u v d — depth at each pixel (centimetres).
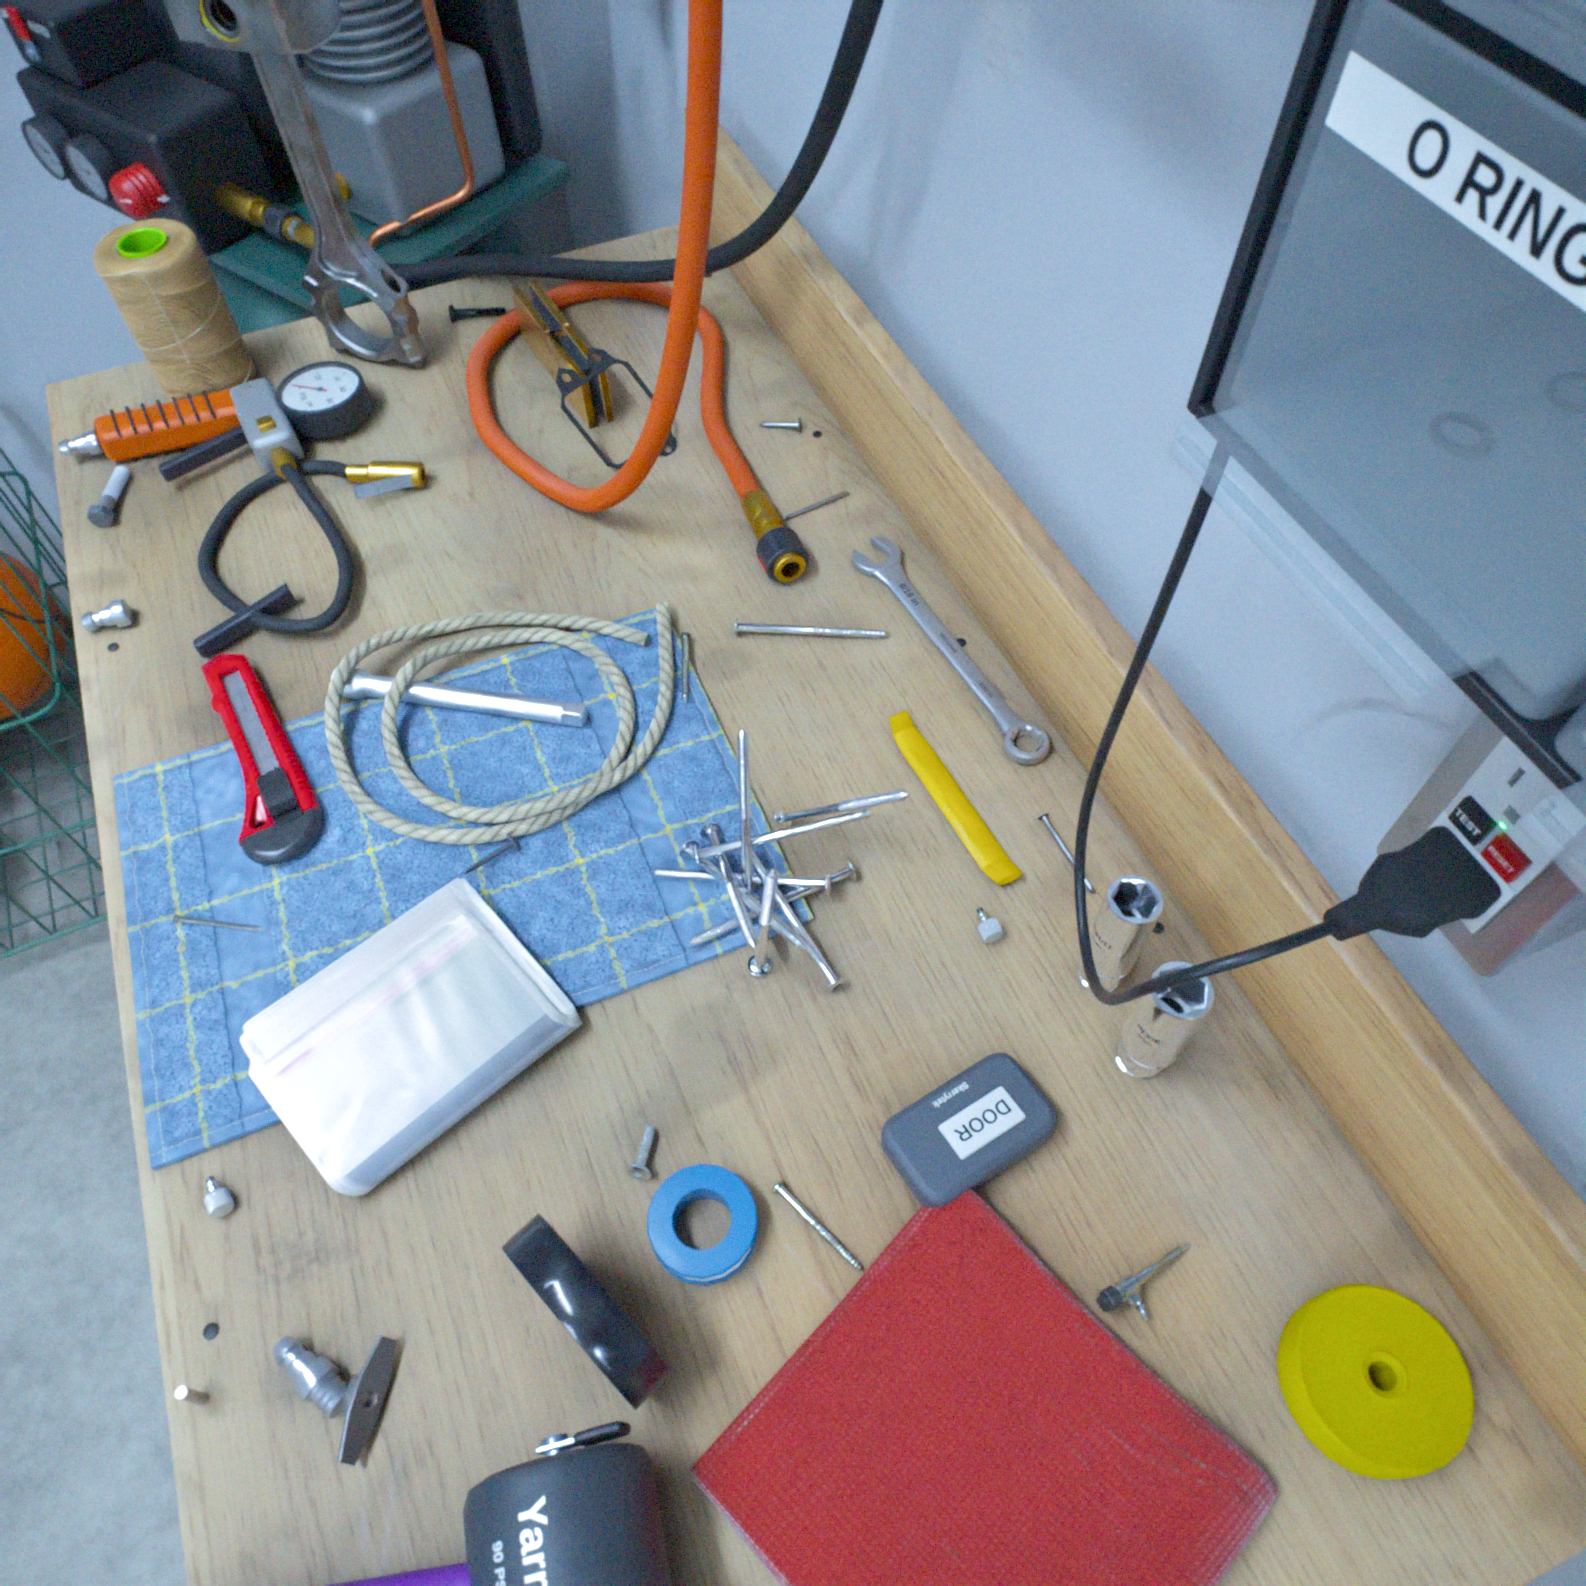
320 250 80.3
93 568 75.6
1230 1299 49.8
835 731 67.1
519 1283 50.7
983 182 61.1
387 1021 55.1
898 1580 44.0
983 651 70.2
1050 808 63.9
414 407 84.1
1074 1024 56.9
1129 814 61.9
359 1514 46.0
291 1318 50.1
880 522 76.6
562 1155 53.8
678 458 80.5
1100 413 58.4
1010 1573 44.1
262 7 64.4
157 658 71.2
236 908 60.9
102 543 76.9
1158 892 52.1
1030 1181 52.7
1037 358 62.1
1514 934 37.5
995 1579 44.0
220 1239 52.0
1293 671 51.4
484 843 62.8
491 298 91.3
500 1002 55.6
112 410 80.6
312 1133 52.6
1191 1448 45.1
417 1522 45.8
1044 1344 48.2
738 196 84.8
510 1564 39.5
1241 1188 52.4
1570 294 17.7
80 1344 132.8
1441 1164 47.5
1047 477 65.3
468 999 55.7
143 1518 123.2
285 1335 49.7
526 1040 54.9
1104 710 60.5
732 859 62.0
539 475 77.6
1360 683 47.8
